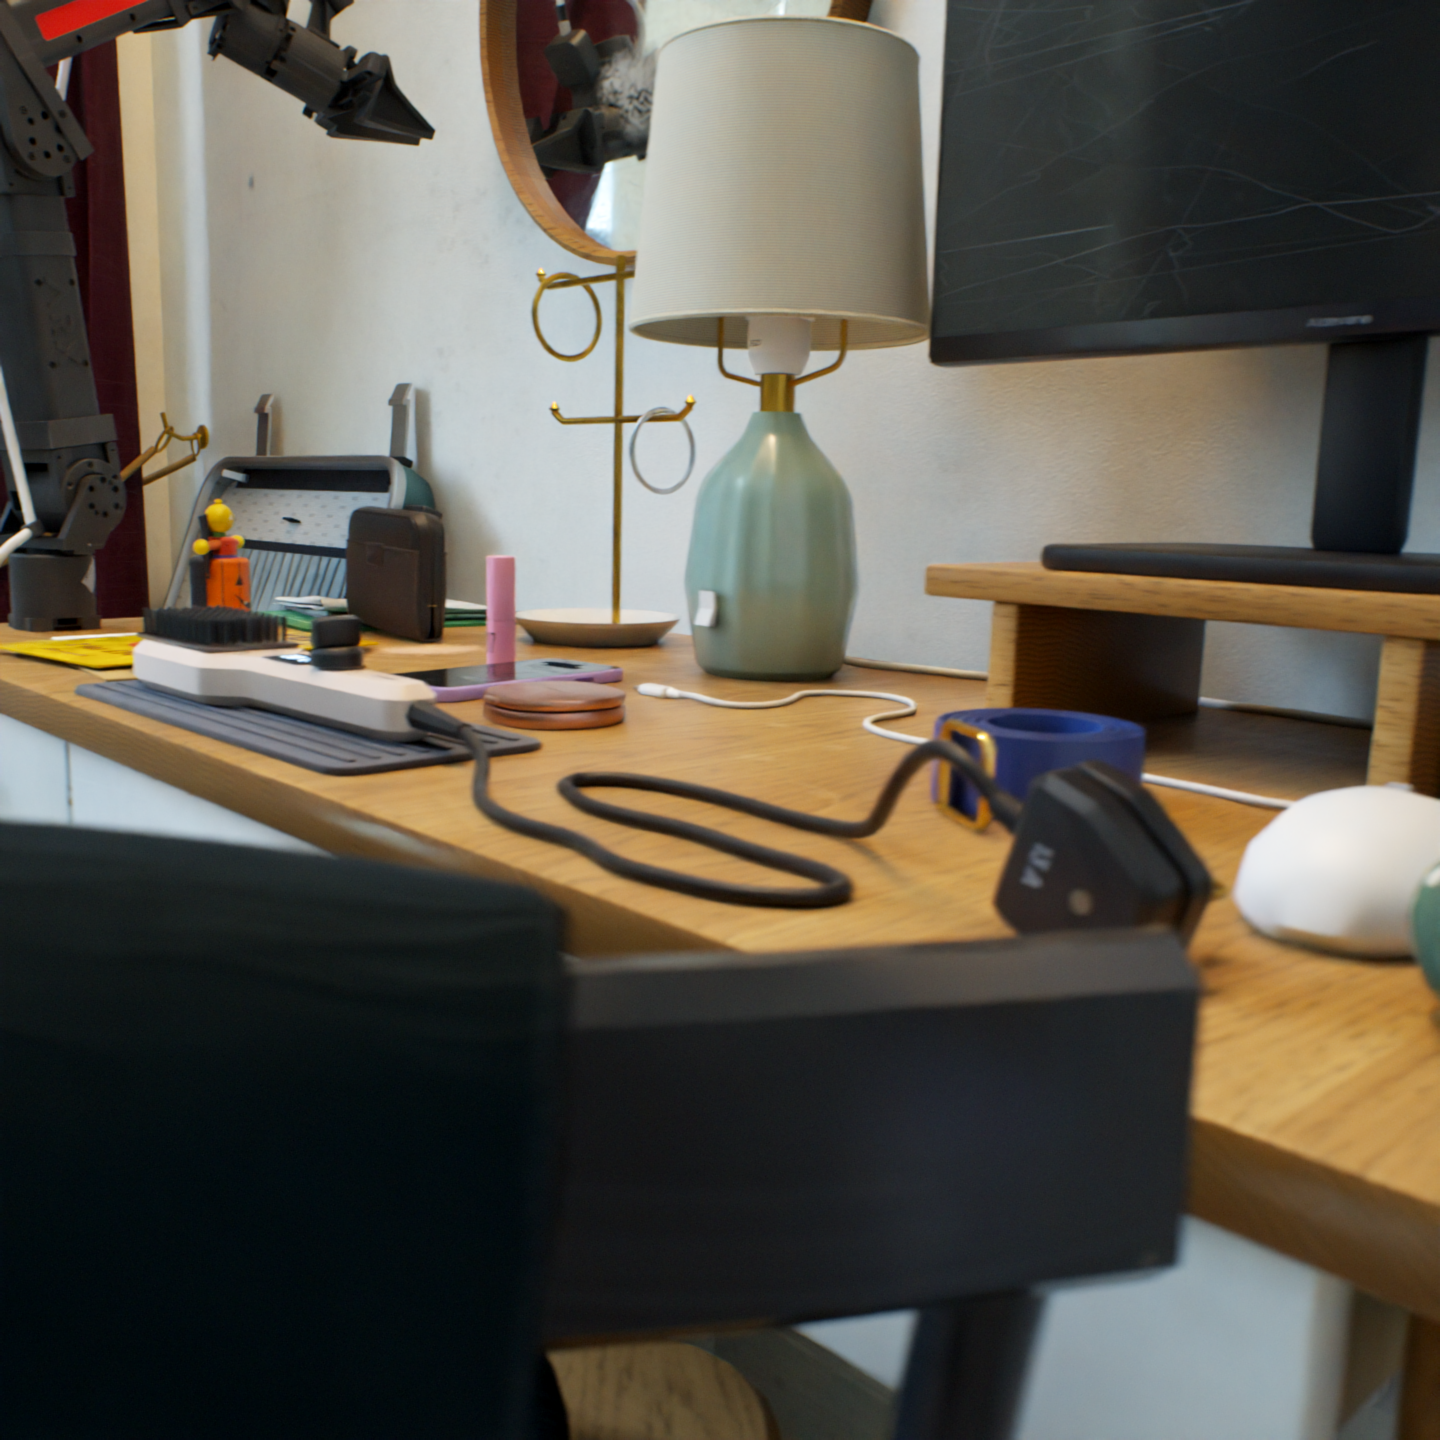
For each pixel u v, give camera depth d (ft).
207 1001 0.516
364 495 4.933
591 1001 0.644
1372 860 1.204
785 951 0.688
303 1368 0.506
